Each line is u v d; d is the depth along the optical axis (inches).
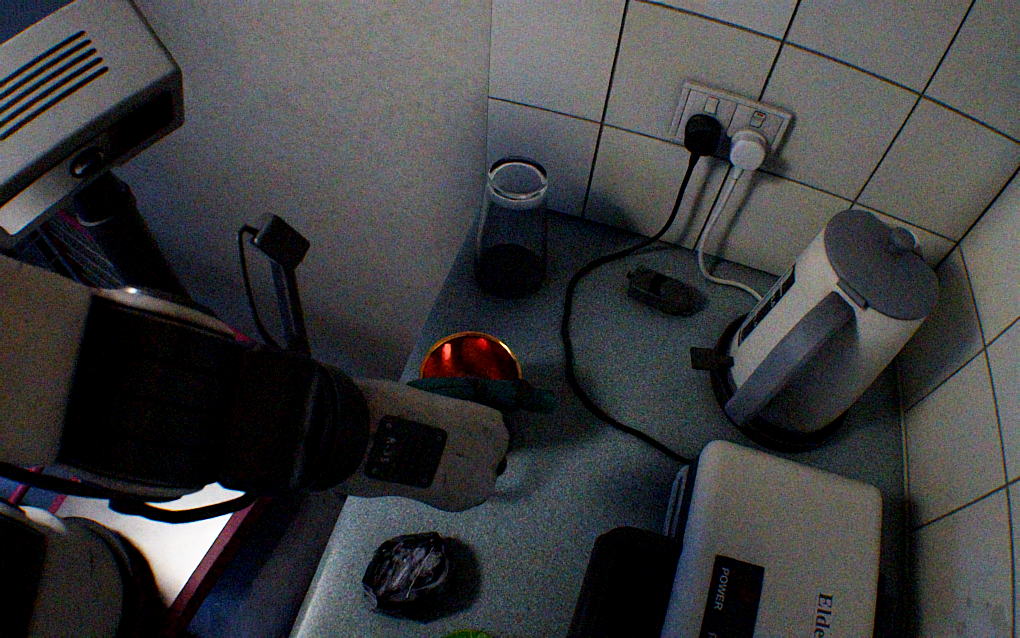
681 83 20.59
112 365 6.47
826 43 17.15
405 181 30.34
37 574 12.85
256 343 8.90
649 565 17.02
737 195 24.04
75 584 14.54
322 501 47.63
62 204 11.01
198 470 7.28
